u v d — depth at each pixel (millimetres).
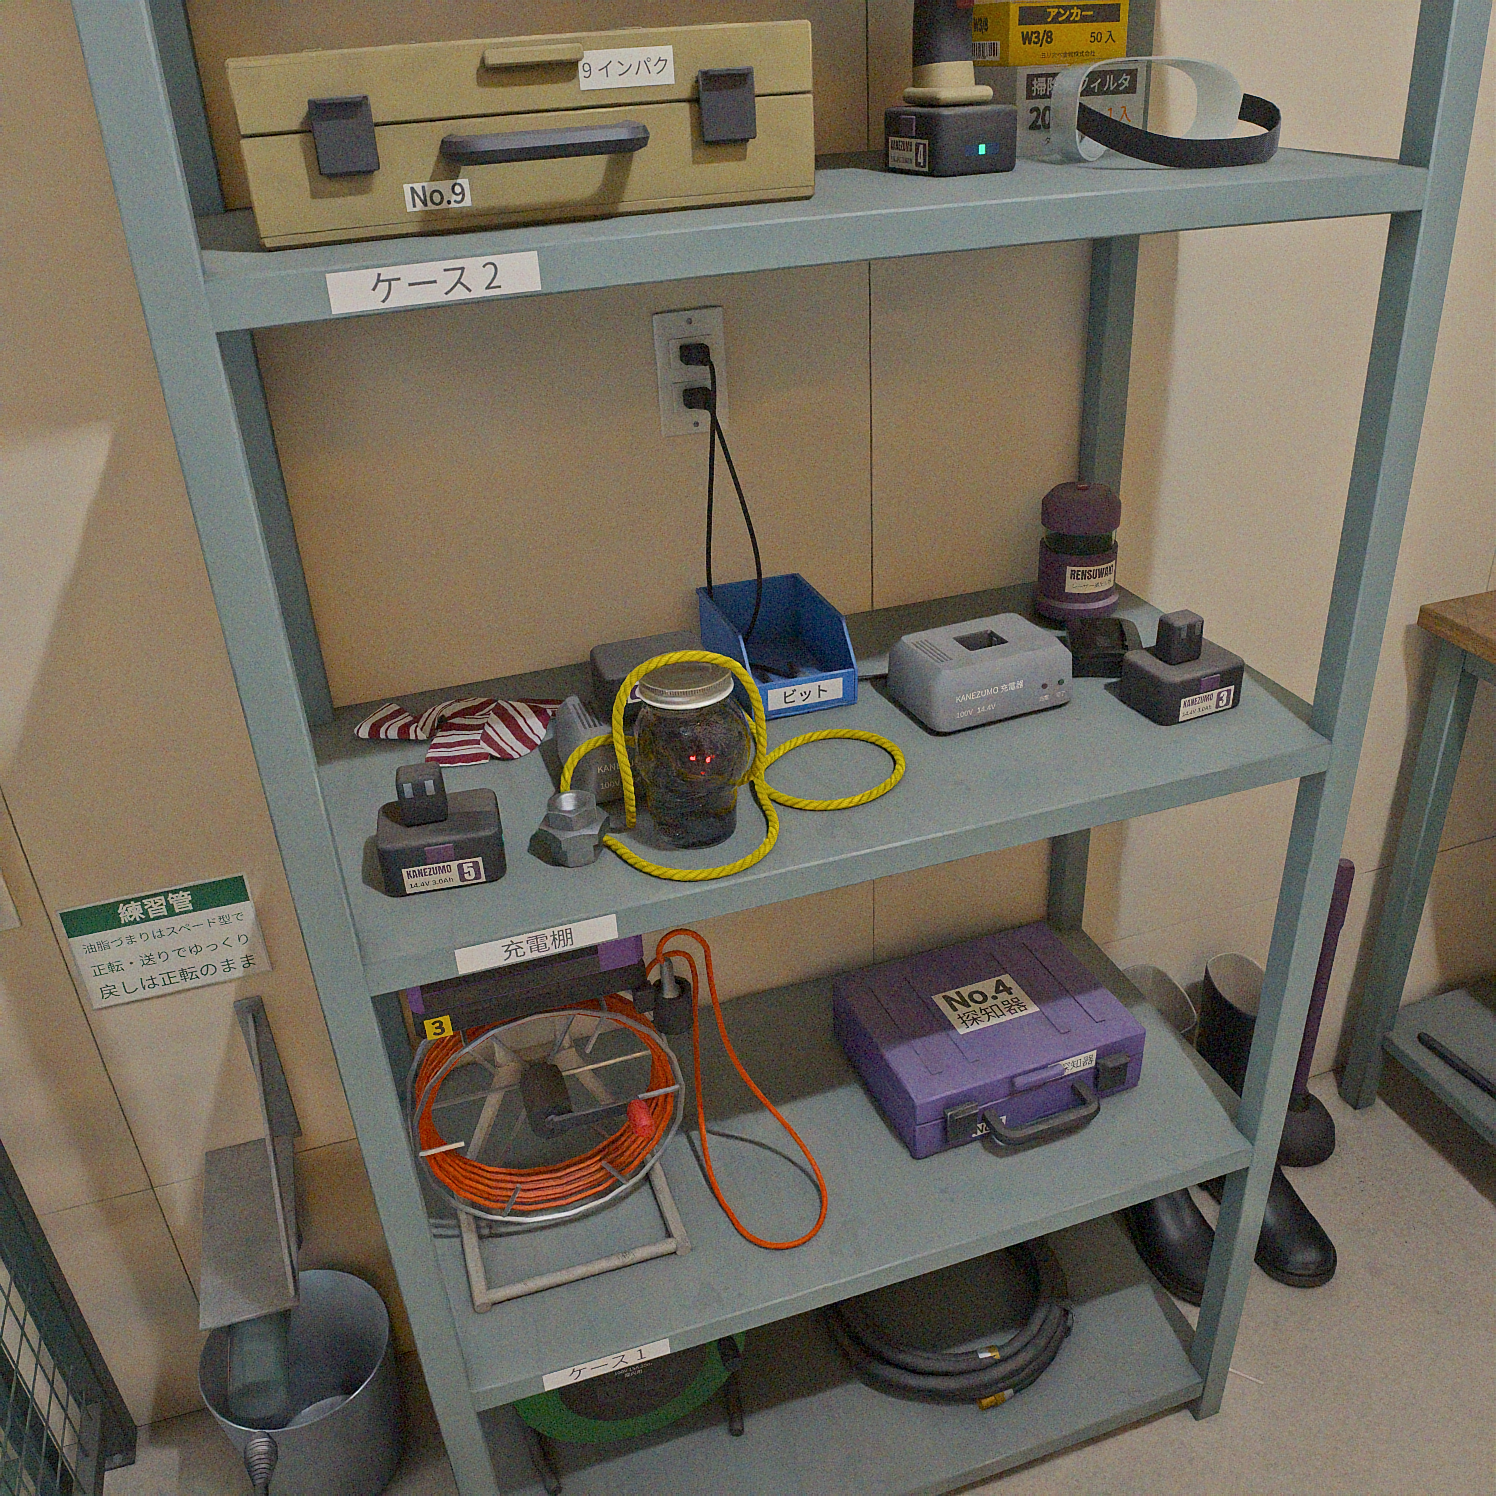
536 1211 1345
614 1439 1493
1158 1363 1584
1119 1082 1419
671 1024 1198
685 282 1232
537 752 1193
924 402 1364
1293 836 1209
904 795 1094
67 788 1261
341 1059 954
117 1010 1384
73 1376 1537
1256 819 1798
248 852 1351
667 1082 1296
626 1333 1210
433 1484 1577
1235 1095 1435
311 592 1252
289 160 771
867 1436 1524
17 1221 1415
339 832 1088
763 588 1341
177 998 1400
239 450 747
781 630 1369
